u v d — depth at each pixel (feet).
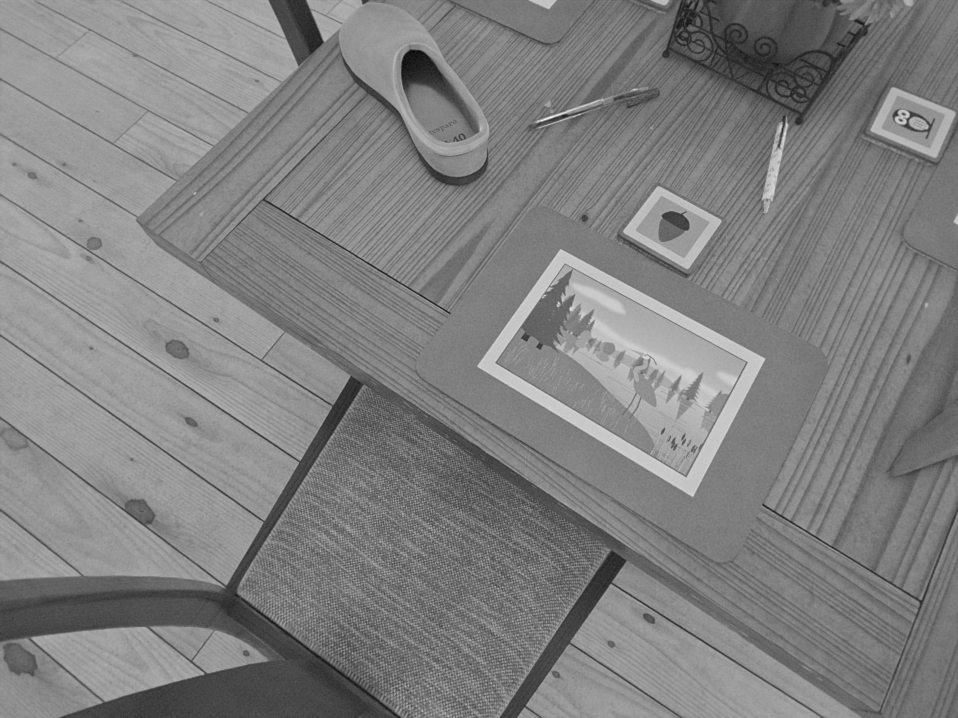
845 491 1.845
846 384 1.976
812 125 2.387
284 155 2.357
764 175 2.298
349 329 2.070
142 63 5.971
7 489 4.387
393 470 2.850
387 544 2.734
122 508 4.377
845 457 1.885
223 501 4.338
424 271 2.154
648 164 2.323
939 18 2.602
